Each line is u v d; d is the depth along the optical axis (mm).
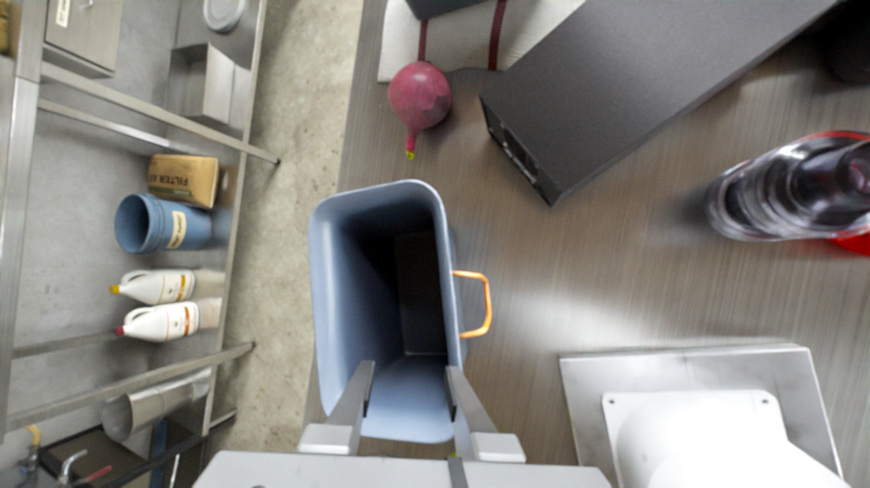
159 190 1386
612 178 304
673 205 286
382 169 396
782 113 260
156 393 1333
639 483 225
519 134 247
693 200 280
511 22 340
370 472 88
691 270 280
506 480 90
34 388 1306
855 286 243
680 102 210
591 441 291
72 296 1370
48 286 1295
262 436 1589
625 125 221
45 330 1308
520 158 296
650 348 290
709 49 205
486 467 93
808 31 249
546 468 95
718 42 203
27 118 761
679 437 216
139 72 1463
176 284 1388
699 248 278
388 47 394
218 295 1409
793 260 256
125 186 1484
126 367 1612
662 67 214
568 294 316
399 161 387
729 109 272
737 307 268
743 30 199
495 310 342
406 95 311
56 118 1239
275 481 82
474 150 353
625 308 298
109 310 1504
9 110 742
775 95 261
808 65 254
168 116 1068
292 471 86
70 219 1324
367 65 406
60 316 1345
